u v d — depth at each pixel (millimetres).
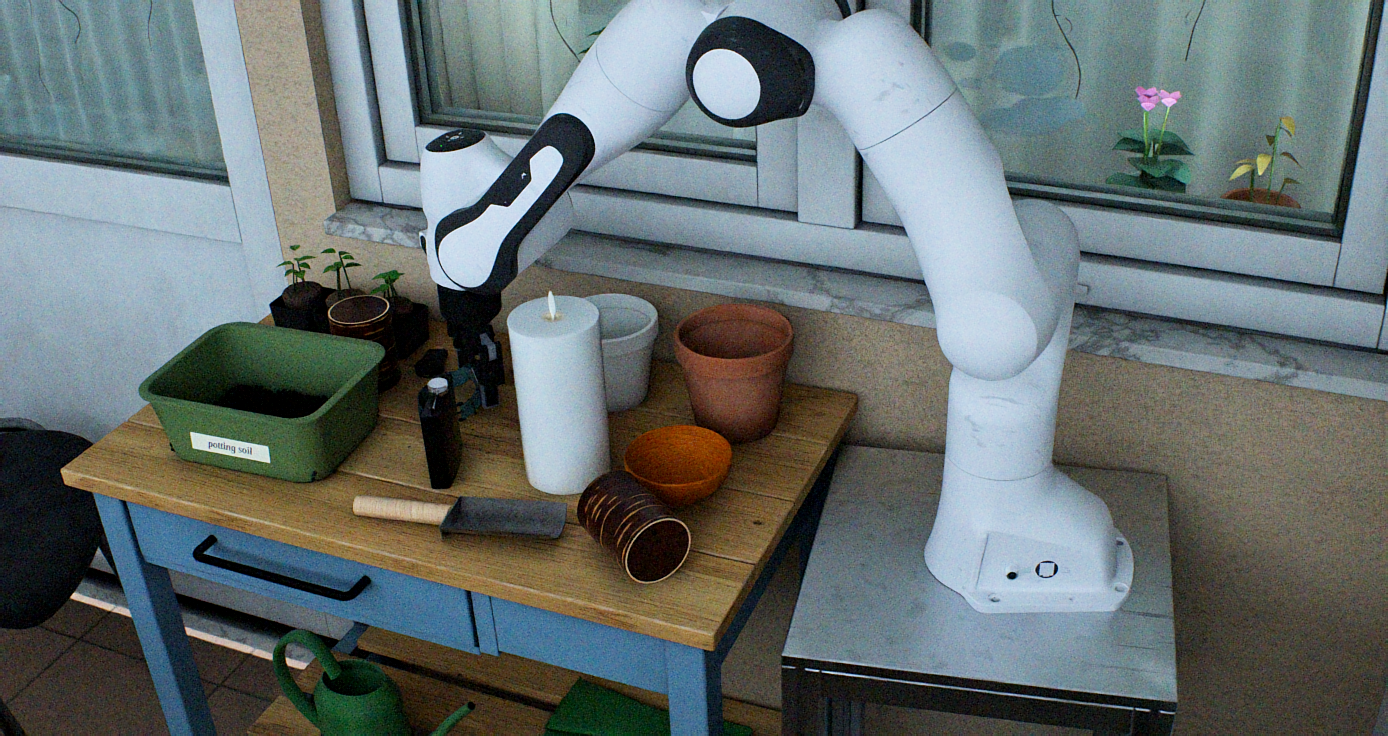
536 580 1491
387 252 1988
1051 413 1420
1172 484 1688
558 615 1524
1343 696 1736
